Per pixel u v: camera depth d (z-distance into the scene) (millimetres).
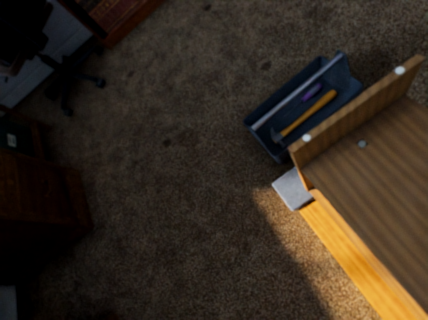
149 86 1532
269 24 1316
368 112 533
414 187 498
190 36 1524
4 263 1244
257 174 1091
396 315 687
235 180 1117
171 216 1191
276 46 1249
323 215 829
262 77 1227
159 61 1572
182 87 1421
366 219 513
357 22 1118
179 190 1223
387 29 1052
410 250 471
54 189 1301
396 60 1005
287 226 976
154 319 1073
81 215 1340
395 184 511
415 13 1028
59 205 1263
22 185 1159
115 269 1225
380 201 512
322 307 848
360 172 543
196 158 1236
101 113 1639
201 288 1030
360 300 816
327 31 1160
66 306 1273
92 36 1979
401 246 478
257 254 984
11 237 1113
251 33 1340
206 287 1029
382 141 545
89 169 1521
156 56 1593
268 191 1042
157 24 1691
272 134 1078
